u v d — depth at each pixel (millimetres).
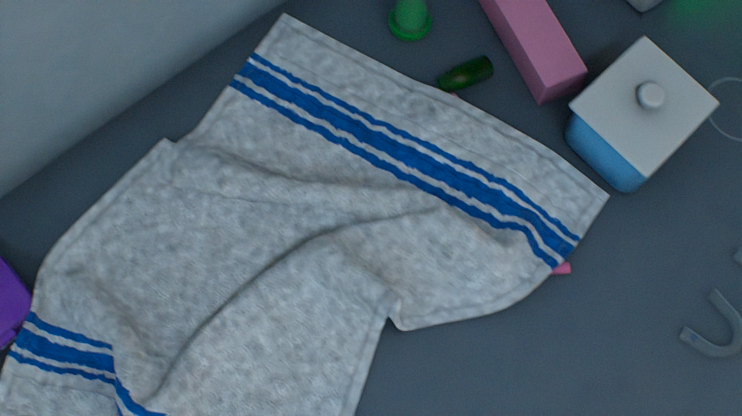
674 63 744
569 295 738
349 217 749
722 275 747
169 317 719
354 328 720
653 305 736
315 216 752
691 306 737
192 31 763
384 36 819
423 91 789
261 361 707
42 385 689
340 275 696
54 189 760
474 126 771
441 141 765
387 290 684
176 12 724
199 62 806
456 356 718
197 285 729
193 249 740
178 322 718
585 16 833
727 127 797
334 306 719
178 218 749
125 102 779
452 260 723
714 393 711
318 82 796
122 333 681
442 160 761
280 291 709
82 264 732
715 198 772
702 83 812
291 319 713
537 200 760
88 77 710
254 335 705
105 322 686
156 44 741
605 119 723
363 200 726
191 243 742
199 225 747
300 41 811
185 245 741
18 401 680
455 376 713
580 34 826
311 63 803
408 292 731
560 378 714
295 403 698
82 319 701
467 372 714
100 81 726
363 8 829
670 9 839
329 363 710
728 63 820
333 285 705
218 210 752
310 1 831
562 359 719
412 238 729
